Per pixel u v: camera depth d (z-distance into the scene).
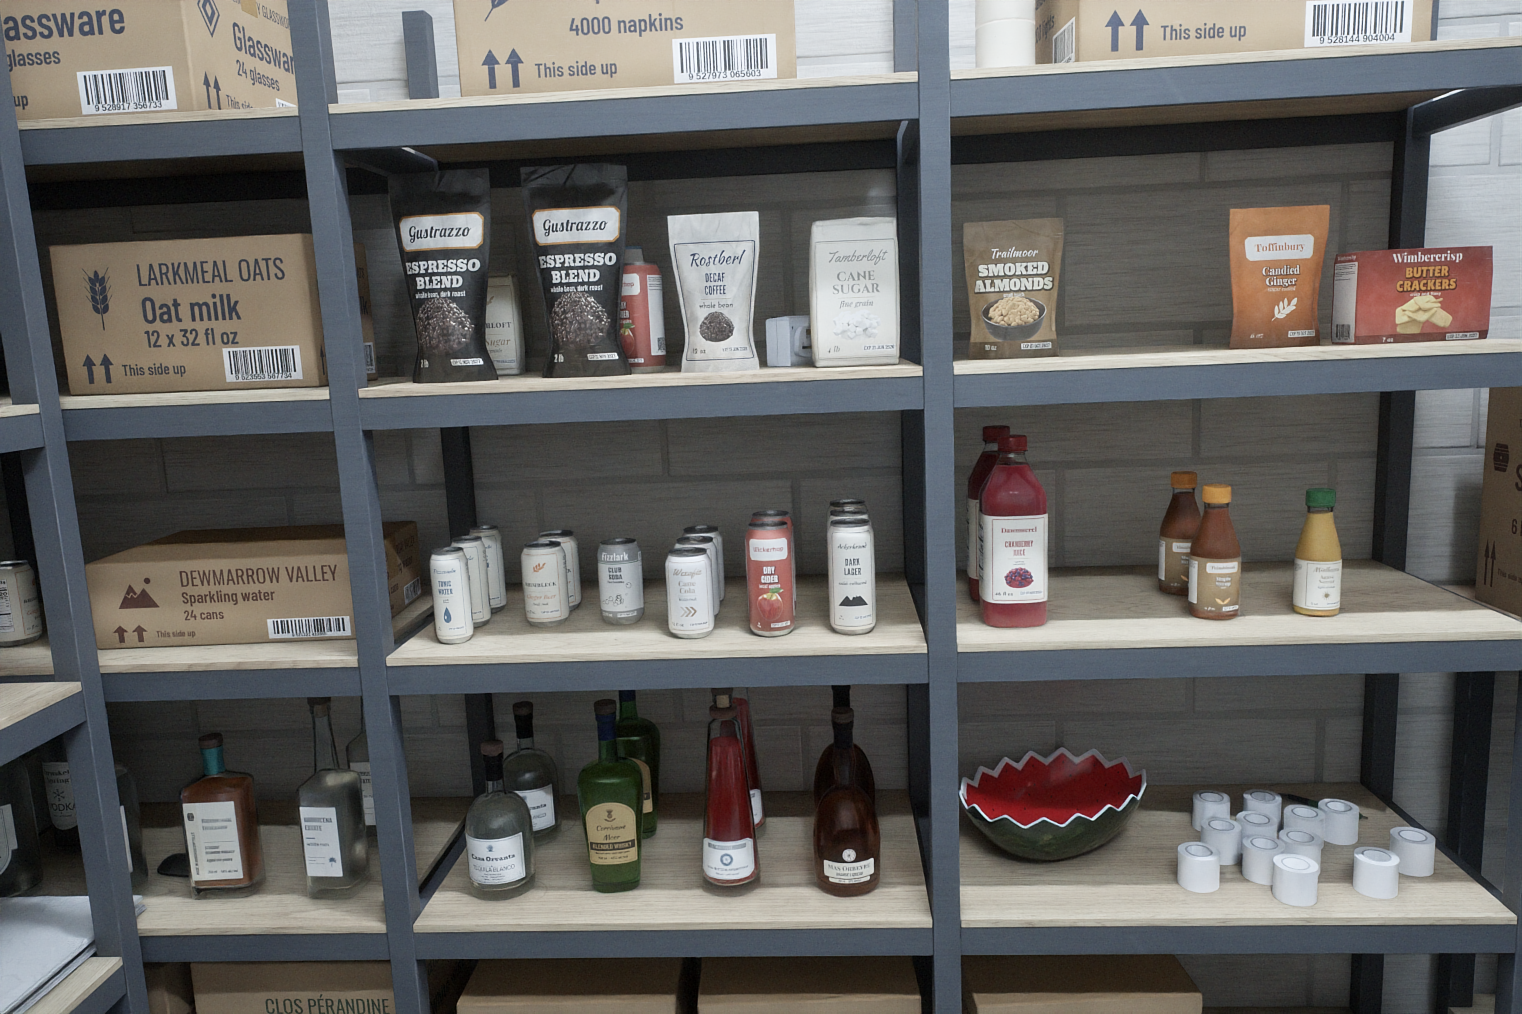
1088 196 1.778
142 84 1.443
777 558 1.504
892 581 1.824
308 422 1.459
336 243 1.415
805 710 1.951
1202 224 1.775
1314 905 1.527
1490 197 1.745
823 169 1.774
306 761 2.022
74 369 1.592
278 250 1.535
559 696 1.972
